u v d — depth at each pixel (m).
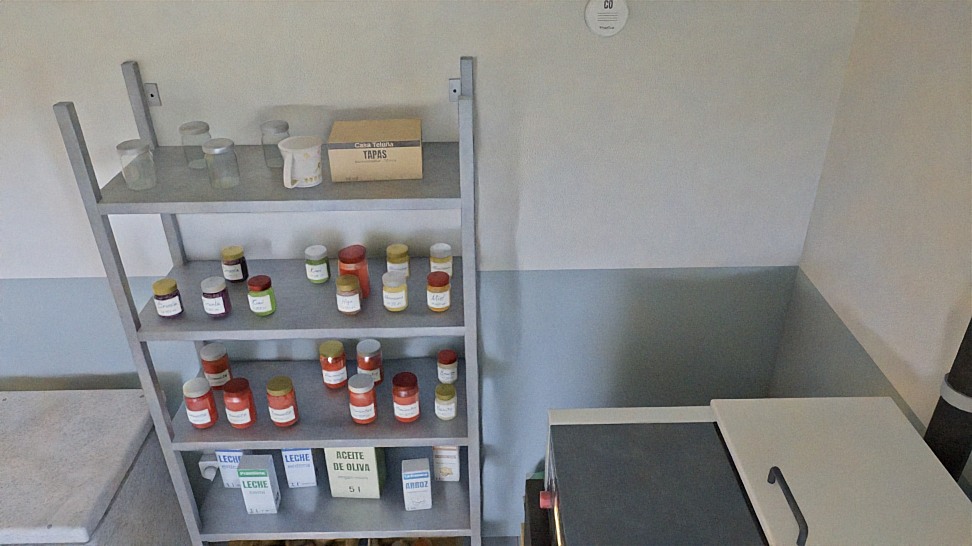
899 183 1.685
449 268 2.027
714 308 2.300
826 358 2.055
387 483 2.407
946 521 1.251
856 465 1.366
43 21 1.831
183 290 2.022
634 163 2.047
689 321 2.324
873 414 1.488
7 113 1.950
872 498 1.297
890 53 1.713
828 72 1.923
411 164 1.747
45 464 2.017
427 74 1.912
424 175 1.787
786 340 2.322
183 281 2.065
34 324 2.297
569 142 2.013
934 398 1.568
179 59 1.884
